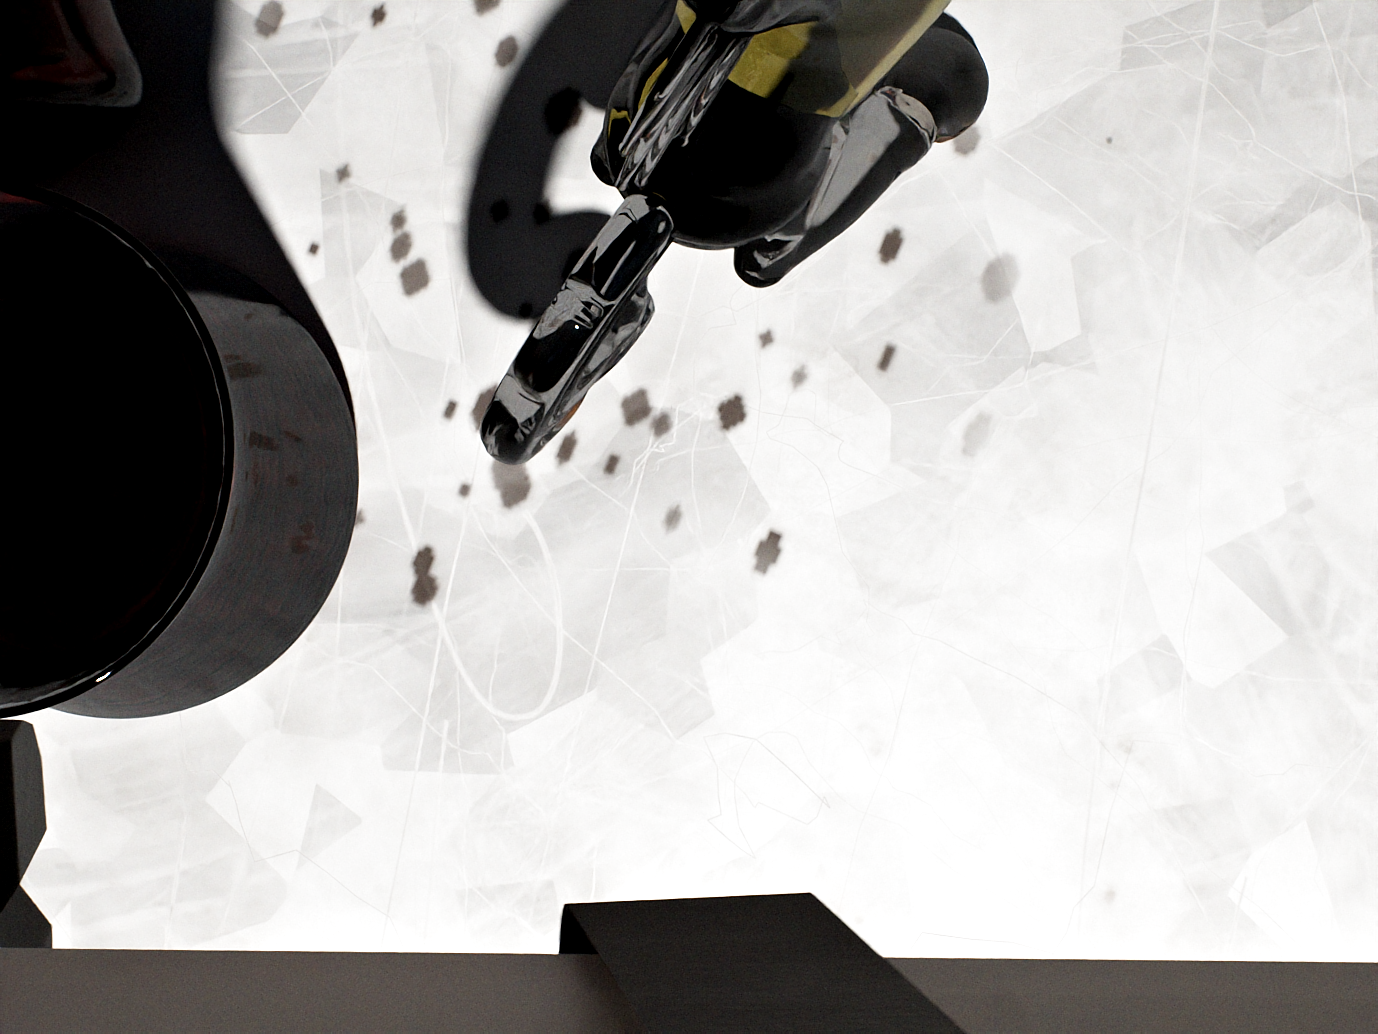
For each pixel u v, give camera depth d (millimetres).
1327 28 465
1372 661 463
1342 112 465
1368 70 465
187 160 471
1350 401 464
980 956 465
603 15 469
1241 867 463
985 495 466
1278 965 111
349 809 468
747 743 466
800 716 466
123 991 107
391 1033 104
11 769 156
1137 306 465
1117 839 464
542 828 467
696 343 468
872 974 100
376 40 470
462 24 470
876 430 466
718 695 467
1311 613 464
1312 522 464
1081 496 465
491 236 469
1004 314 466
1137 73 466
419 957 111
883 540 466
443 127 470
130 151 471
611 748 467
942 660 466
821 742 466
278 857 469
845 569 466
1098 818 464
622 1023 105
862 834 466
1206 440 465
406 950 468
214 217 471
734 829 466
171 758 470
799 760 466
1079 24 466
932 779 465
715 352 468
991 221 466
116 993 107
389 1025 105
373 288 470
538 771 467
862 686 466
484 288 469
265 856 469
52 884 470
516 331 469
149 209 471
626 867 467
